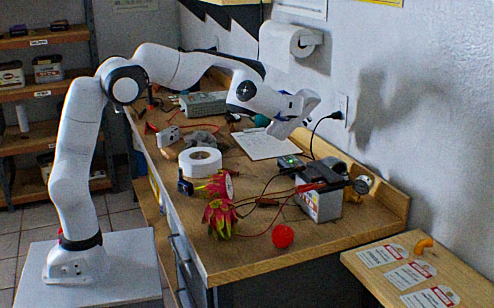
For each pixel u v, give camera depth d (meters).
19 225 2.878
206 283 1.077
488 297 0.956
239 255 1.139
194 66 1.252
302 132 1.794
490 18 0.902
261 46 1.763
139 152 3.325
